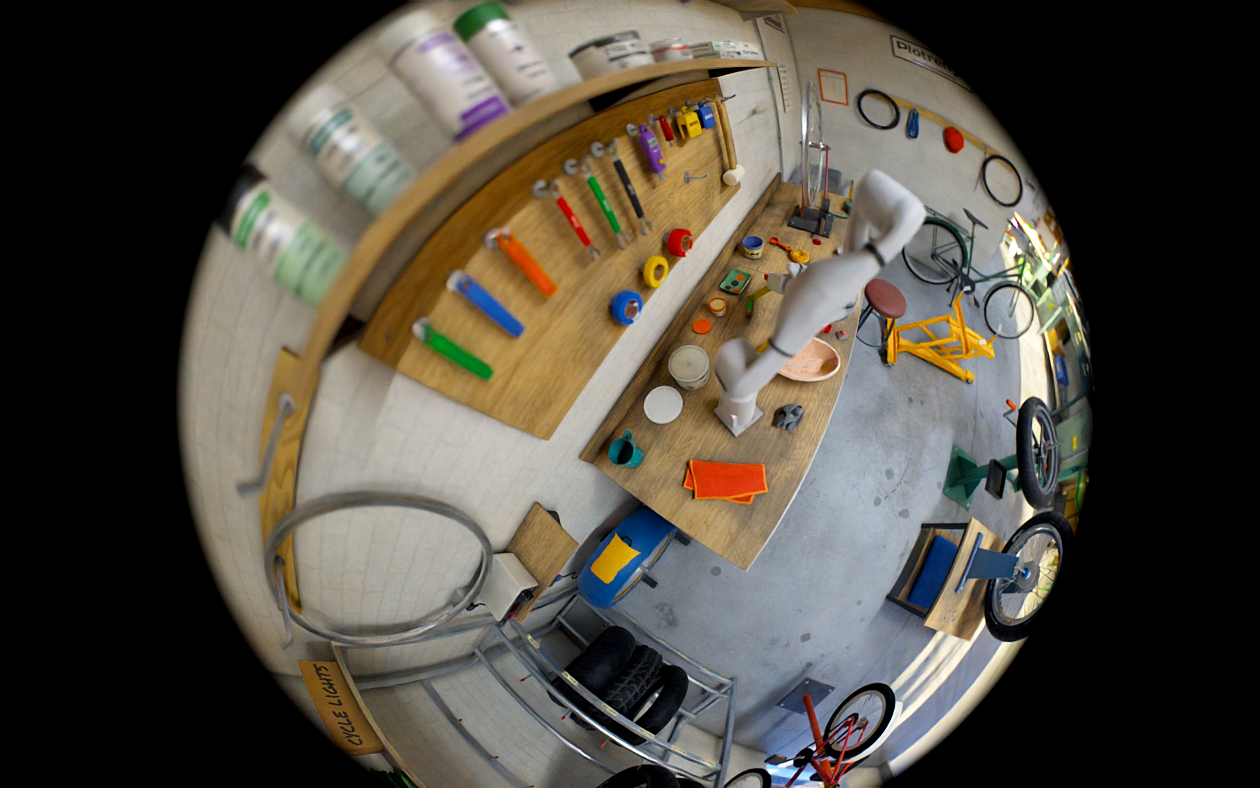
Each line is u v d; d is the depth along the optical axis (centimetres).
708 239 85.3
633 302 61.0
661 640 116.7
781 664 89.1
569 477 84.4
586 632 138.2
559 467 77.7
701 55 20.7
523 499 70.1
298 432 16.3
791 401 72.3
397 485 36.5
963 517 68.5
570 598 150.5
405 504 31.8
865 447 124.2
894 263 151.0
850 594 93.3
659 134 42.7
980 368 87.3
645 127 35.2
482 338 40.3
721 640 111.2
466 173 24.5
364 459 29.4
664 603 133.4
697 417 81.5
